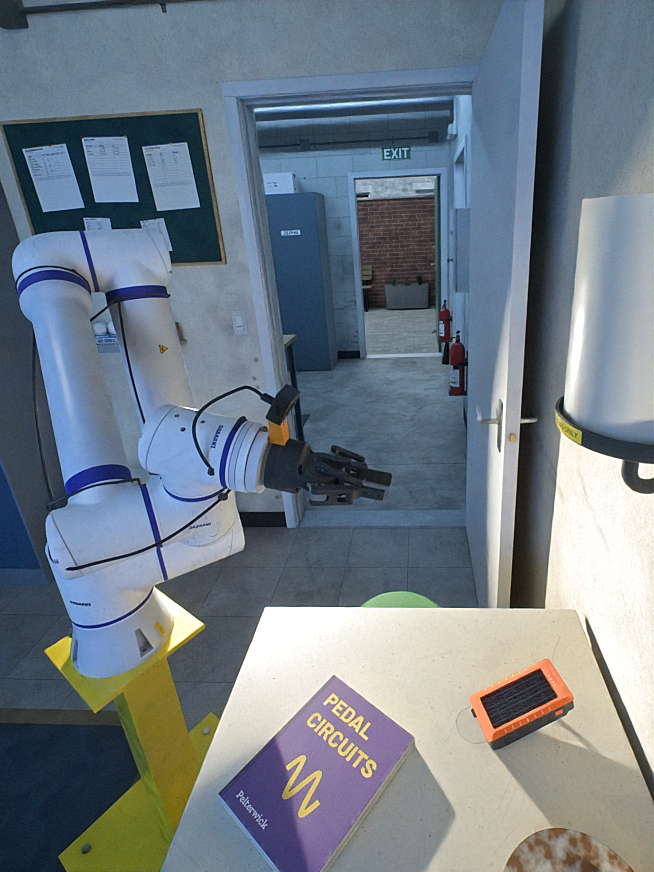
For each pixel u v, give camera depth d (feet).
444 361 11.521
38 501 7.097
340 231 17.313
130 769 4.693
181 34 5.853
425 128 15.976
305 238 15.895
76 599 2.930
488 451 5.128
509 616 3.299
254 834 2.115
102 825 4.222
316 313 16.795
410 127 15.989
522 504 5.371
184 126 6.184
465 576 7.058
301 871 1.986
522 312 3.705
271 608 3.466
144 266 3.090
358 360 18.711
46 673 5.793
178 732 3.716
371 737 2.493
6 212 6.656
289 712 2.713
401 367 17.533
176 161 6.337
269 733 2.605
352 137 16.190
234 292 6.975
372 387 15.509
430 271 29.541
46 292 2.661
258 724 2.655
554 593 4.108
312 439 11.889
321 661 3.023
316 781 2.306
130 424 7.863
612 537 2.806
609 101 2.709
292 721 2.593
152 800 3.895
